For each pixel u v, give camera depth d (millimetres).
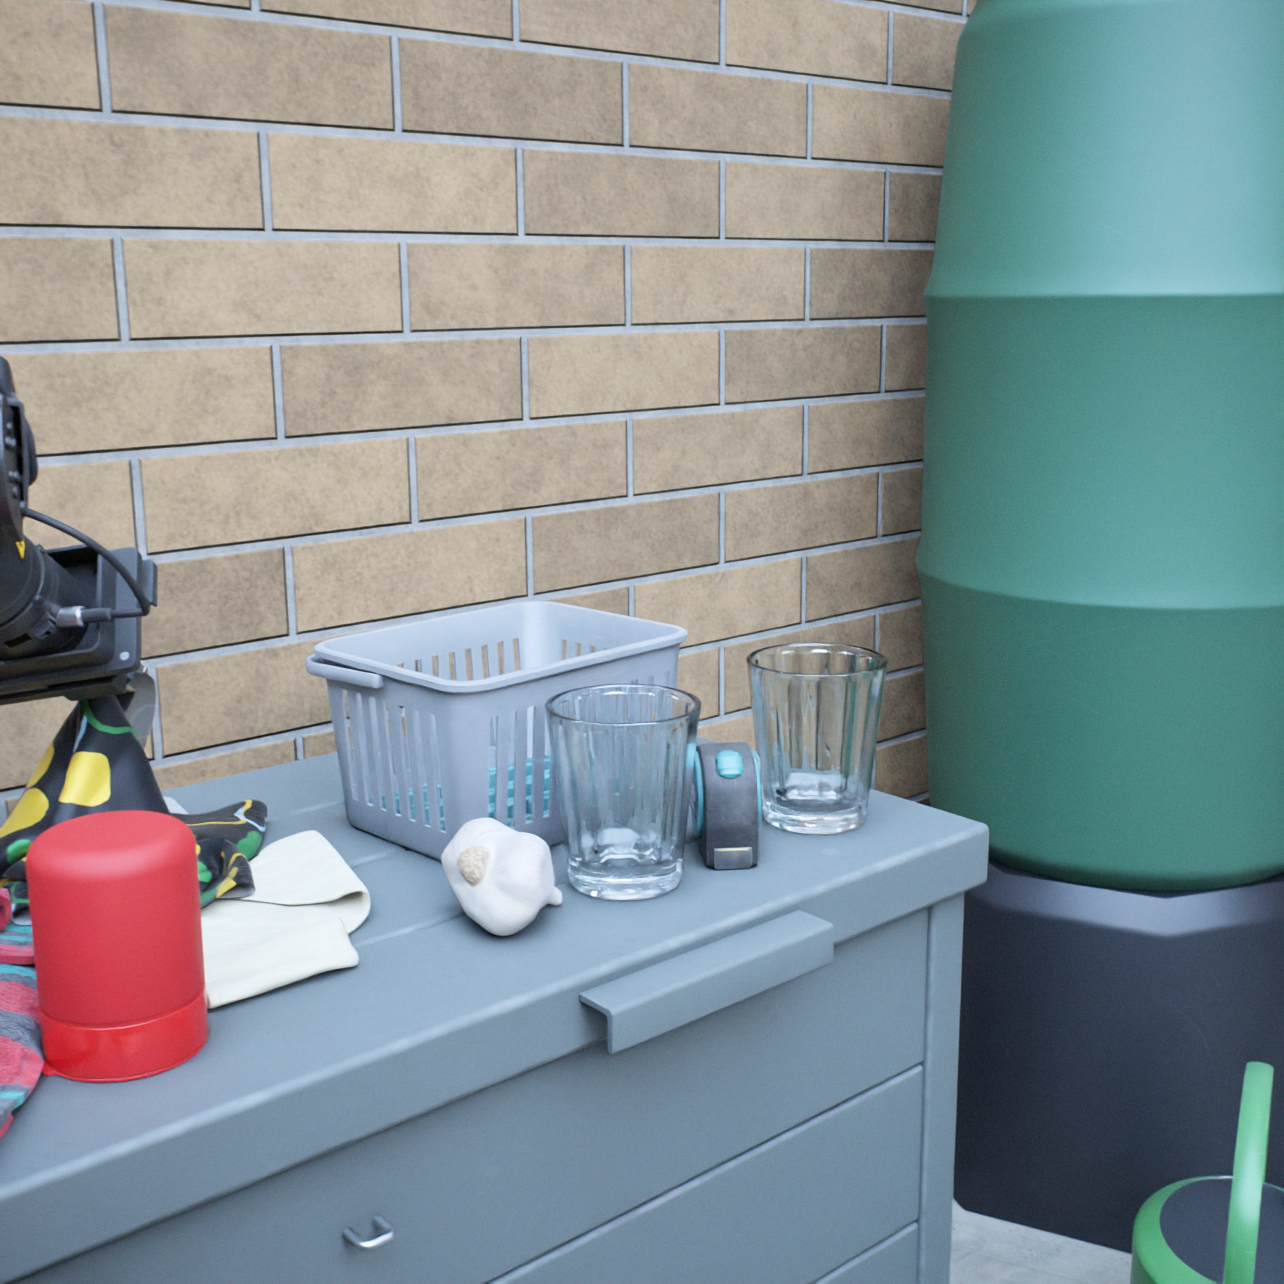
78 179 1015
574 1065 801
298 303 1131
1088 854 1357
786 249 1448
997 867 1426
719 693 1482
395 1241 742
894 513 1610
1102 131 1233
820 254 1478
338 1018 730
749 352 1437
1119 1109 1377
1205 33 1199
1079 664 1316
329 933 787
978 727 1403
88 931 656
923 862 945
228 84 1071
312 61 1109
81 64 1005
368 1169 725
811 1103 935
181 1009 684
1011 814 1393
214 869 884
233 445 1115
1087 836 1353
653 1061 839
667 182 1341
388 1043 706
